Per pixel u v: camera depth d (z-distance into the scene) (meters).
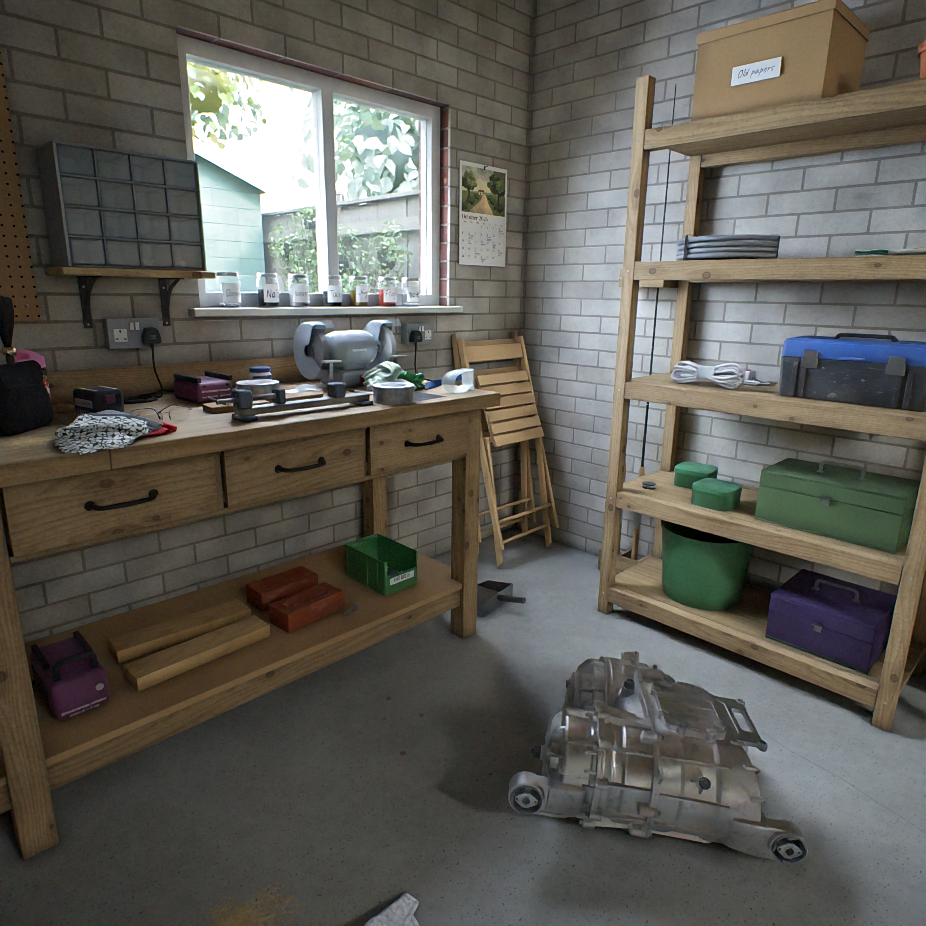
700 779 1.362
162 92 1.865
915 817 1.555
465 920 1.283
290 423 1.600
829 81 1.784
